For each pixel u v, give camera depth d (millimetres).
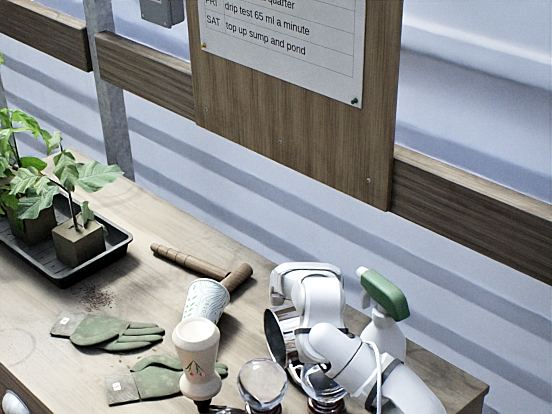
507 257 1366
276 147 1674
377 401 1007
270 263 1752
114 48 1998
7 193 1843
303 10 1457
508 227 1339
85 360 1581
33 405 1573
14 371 1578
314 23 1450
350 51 1415
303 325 1042
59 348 1615
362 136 1480
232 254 1791
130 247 1851
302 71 1523
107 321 1647
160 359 1534
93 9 2024
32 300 1740
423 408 1003
